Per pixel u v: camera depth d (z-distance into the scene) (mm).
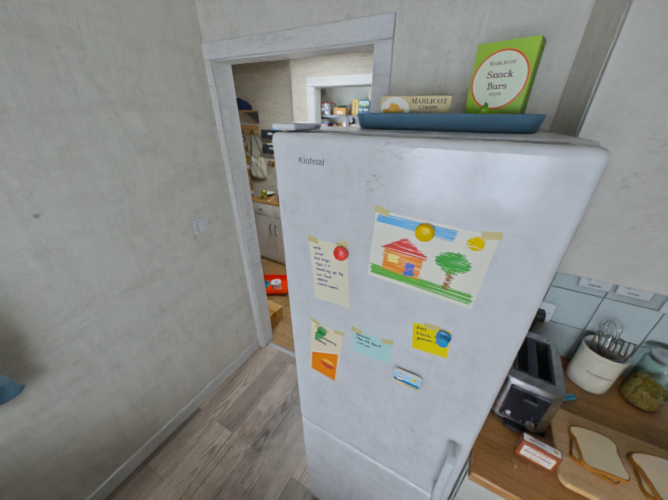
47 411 1027
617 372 832
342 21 908
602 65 486
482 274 434
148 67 1066
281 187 566
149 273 1254
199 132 1316
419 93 898
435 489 661
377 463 864
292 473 1401
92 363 1127
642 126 479
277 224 3080
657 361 785
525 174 351
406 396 652
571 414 808
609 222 557
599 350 925
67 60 865
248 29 1098
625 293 840
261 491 1332
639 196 519
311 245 594
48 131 863
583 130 518
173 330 1437
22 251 872
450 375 556
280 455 1474
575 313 941
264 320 2080
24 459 998
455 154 381
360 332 634
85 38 890
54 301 972
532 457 698
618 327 895
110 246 1089
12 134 799
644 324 856
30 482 1030
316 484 1202
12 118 792
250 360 2043
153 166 1165
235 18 1106
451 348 526
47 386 1010
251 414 1674
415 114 559
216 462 1440
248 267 1791
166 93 1145
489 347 484
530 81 534
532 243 381
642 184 510
